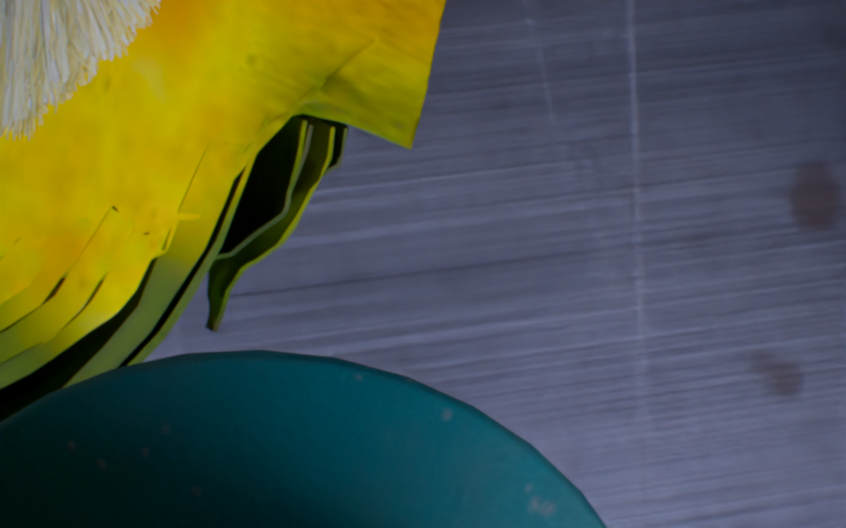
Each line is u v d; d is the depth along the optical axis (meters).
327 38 0.214
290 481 0.092
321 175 0.218
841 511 0.259
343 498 0.092
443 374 0.247
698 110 0.253
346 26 0.215
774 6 0.255
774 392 0.257
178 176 0.205
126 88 0.201
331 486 0.092
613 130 0.251
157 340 0.206
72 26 0.196
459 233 0.247
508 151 0.248
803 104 0.256
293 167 0.214
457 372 0.248
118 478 0.092
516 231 0.249
